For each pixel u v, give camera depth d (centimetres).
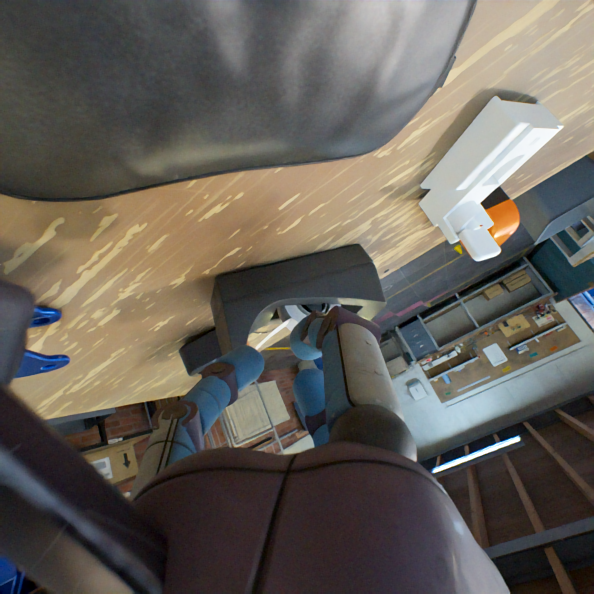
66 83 9.3
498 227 30.1
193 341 32.8
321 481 5.5
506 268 675.4
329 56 12.1
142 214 16.6
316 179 20.2
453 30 13.6
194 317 30.1
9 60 8.4
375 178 22.9
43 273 17.2
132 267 19.9
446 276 476.1
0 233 14.0
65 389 31.7
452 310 726.6
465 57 16.8
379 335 11.4
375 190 24.3
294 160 16.7
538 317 623.2
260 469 5.7
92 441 246.1
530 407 641.1
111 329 25.4
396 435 6.6
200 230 19.6
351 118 15.3
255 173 17.5
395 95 15.2
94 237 16.5
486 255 25.4
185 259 21.6
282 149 15.2
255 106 12.6
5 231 14.1
